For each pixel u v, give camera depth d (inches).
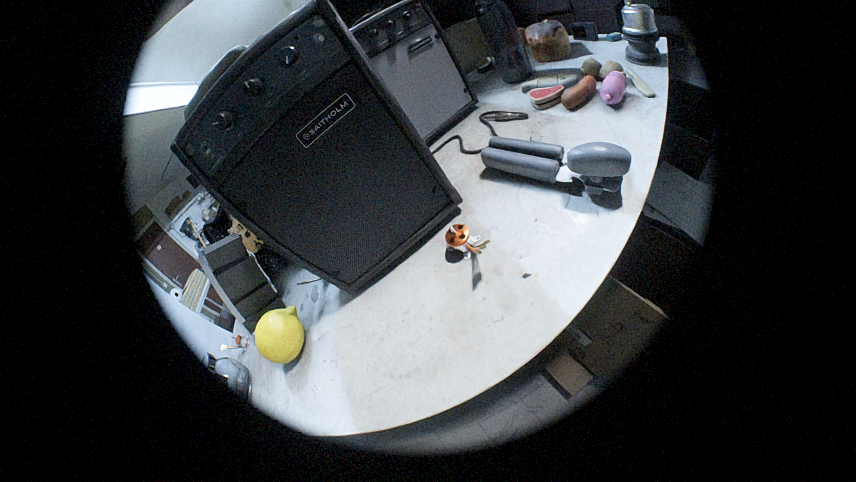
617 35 11.86
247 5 52.36
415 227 8.97
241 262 8.76
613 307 8.79
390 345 5.83
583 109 9.69
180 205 81.82
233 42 67.28
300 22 4.63
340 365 5.52
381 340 6.16
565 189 7.24
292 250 6.71
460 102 16.41
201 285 29.89
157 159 48.69
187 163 3.80
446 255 8.30
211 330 18.05
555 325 3.82
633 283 12.67
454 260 7.89
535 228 6.91
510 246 6.99
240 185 5.13
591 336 10.35
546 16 21.19
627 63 9.44
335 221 7.15
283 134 5.50
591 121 8.71
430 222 9.17
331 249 7.39
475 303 5.94
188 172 107.88
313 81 5.38
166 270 43.52
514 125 12.58
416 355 5.13
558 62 15.60
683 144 10.57
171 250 56.03
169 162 63.97
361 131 6.66
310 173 6.25
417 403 3.41
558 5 18.09
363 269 8.42
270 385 4.53
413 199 8.44
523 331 4.26
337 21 5.05
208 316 53.75
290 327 6.64
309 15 4.65
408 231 8.86
